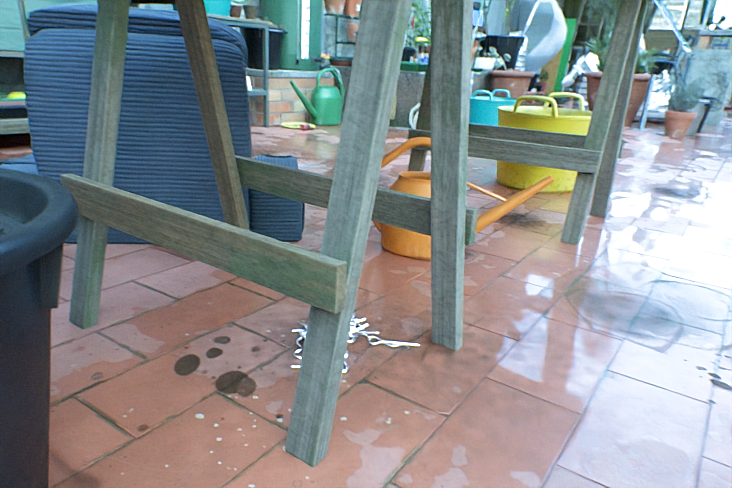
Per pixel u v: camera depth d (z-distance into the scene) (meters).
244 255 0.688
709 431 0.788
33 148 1.265
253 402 0.787
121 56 0.895
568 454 0.723
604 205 1.837
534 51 6.524
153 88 1.261
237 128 1.313
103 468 0.656
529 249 1.501
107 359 0.876
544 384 0.875
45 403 0.524
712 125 5.078
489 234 1.614
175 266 1.251
